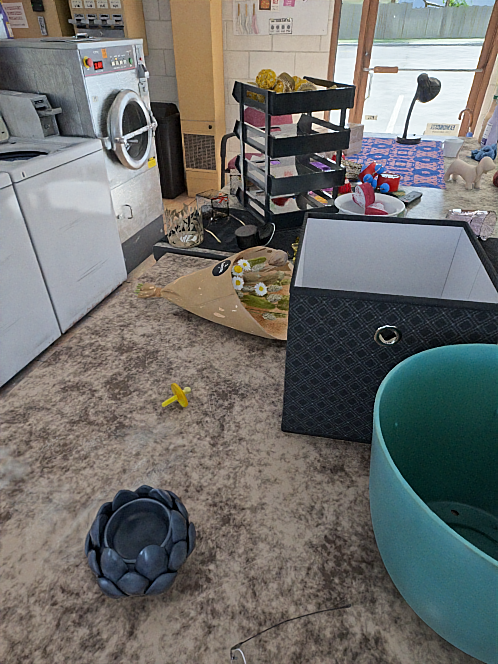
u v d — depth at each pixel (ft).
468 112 11.054
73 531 1.919
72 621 1.638
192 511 1.990
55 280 7.511
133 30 12.245
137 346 2.997
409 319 1.808
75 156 7.427
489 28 10.699
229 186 5.825
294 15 11.414
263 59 12.230
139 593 1.545
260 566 1.791
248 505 2.012
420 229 2.439
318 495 2.053
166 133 13.042
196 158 13.606
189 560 1.812
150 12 12.498
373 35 11.479
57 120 8.158
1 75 8.032
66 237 7.575
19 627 1.626
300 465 2.190
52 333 7.685
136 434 2.360
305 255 2.660
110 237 8.776
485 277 1.990
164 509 1.715
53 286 7.492
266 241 4.167
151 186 10.260
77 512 1.992
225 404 2.539
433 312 1.769
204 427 2.397
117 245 9.056
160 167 13.707
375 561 1.807
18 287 6.773
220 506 2.009
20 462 2.219
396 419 1.776
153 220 10.709
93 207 8.112
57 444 2.309
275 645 1.571
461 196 5.421
